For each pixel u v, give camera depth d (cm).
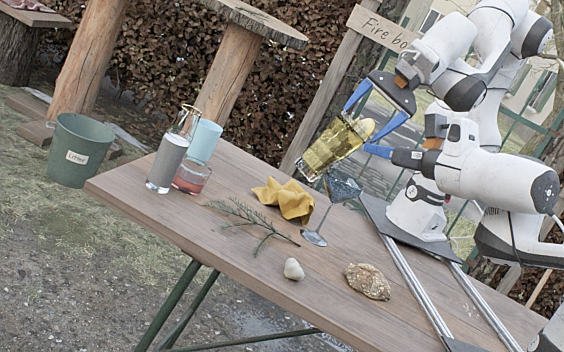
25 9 340.2
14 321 187.2
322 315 117.3
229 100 305.6
